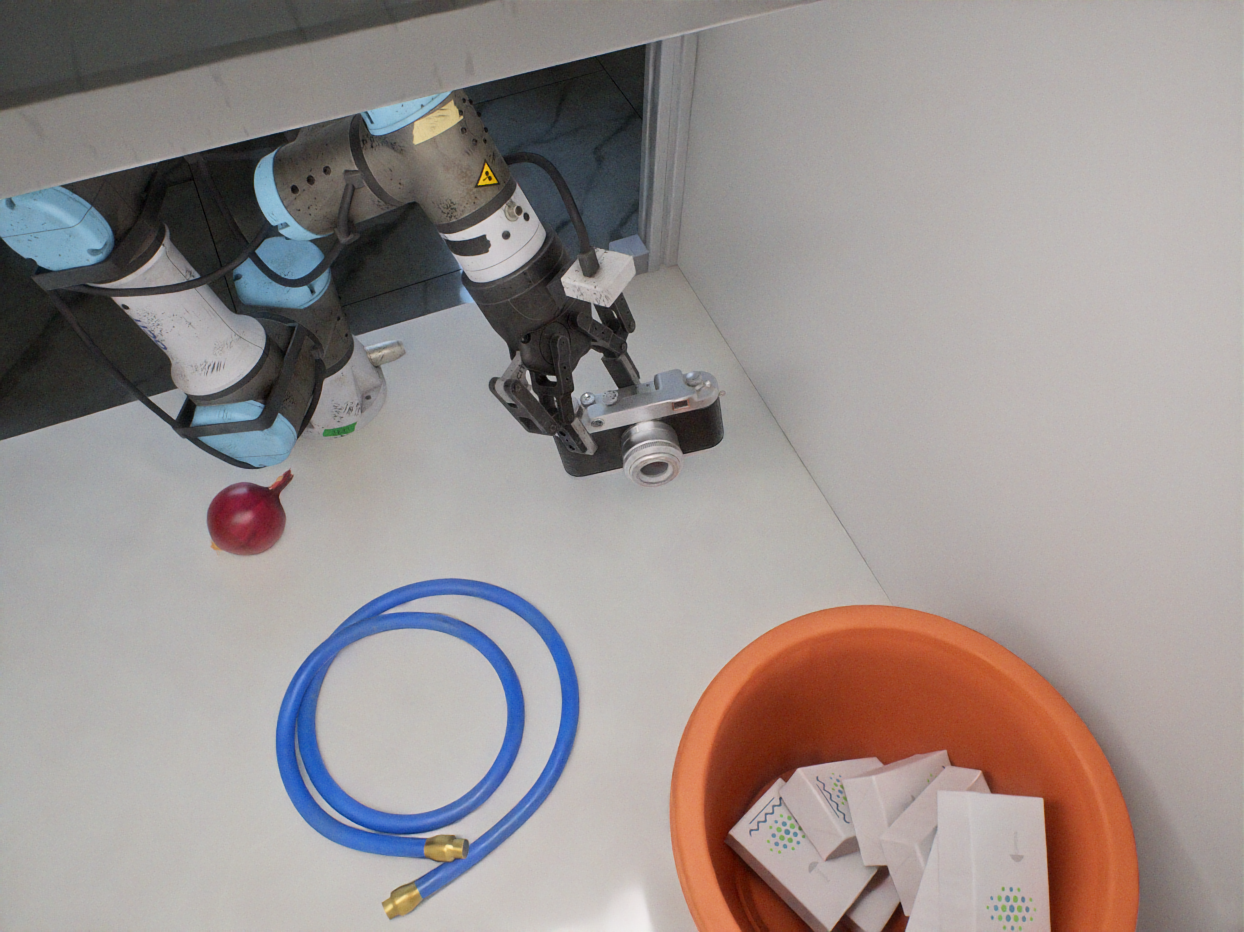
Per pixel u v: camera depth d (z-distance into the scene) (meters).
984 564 0.753
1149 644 0.604
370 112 0.553
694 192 1.056
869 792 0.692
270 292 0.874
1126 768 0.668
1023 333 0.619
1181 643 0.577
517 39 0.151
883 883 0.750
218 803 0.822
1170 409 0.525
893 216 0.713
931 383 0.739
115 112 0.135
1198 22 0.436
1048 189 0.557
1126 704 0.645
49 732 0.855
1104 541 0.612
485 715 0.867
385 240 2.335
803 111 0.784
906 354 0.759
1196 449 0.517
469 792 0.815
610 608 0.926
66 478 1.004
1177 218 0.481
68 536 0.965
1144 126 0.481
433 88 0.152
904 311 0.741
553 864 0.797
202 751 0.847
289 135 0.687
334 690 0.879
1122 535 0.594
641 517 0.983
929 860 0.646
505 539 0.967
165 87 0.135
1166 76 0.460
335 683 0.882
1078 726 0.634
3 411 2.039
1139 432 0.552
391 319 2.193
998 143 0.583
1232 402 0.486
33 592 0.931
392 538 0.967
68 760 0.841
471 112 0.576
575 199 2.422
